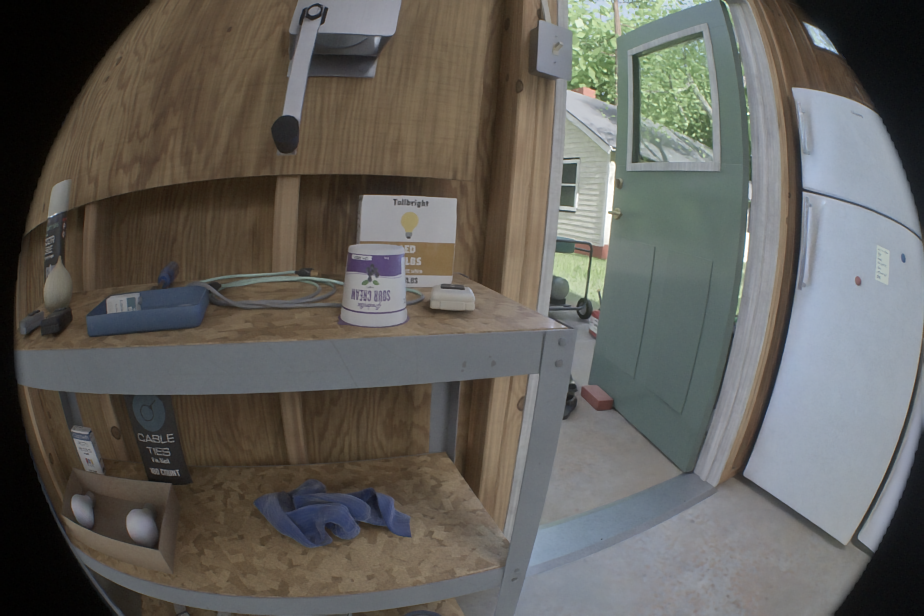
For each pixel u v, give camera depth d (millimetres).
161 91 399
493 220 775
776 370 1534
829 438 980
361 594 428
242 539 467
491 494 890
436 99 599
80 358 230
